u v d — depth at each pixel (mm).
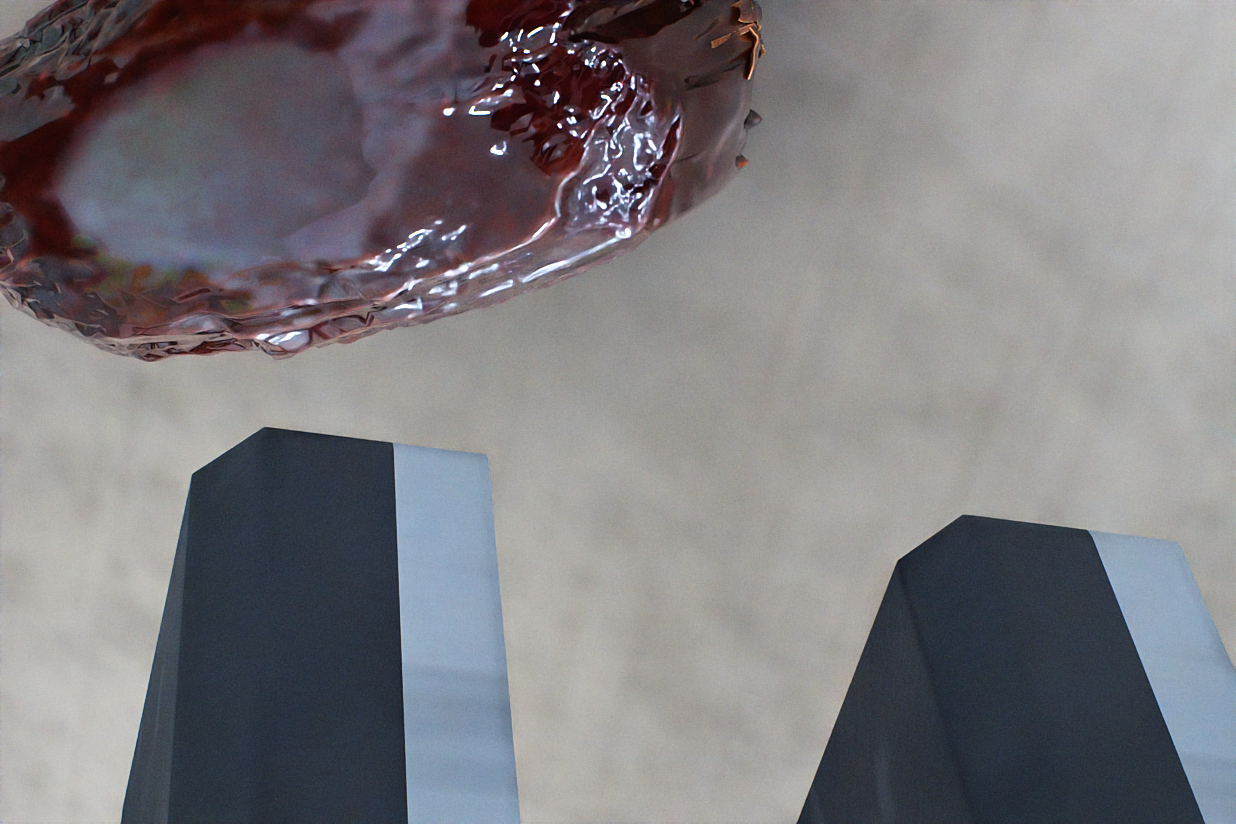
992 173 162
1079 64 157
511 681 195
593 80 148
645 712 191
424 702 98
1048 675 106
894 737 111
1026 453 170
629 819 196
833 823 117
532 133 149
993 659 107
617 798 196
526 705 196
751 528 181
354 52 150
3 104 164
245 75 154
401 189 152
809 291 171
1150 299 162
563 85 148
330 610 101
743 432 178
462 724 97
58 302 168
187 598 104
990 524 114
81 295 166
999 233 164
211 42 154
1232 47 153
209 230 159
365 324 161
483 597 104
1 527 210
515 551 190
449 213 152
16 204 165
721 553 183
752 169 169
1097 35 156
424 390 187
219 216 158
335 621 101
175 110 157
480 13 147
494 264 155
